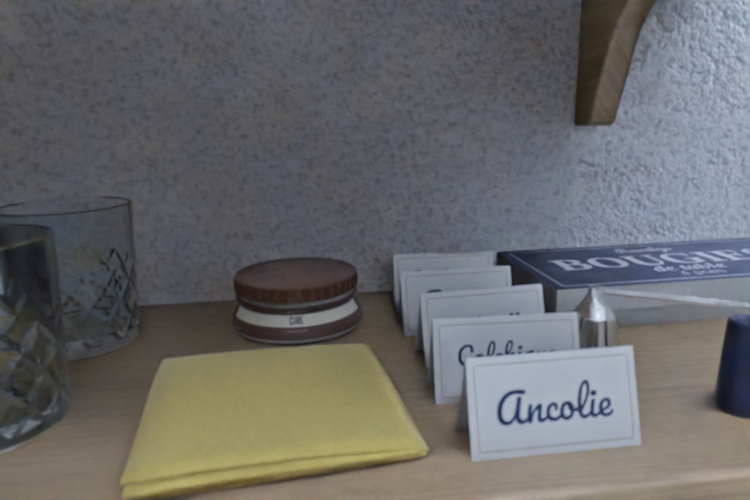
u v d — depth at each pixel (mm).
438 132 449
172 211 434
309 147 438
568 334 289
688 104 472
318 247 456
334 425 247
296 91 428
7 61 397
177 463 219
